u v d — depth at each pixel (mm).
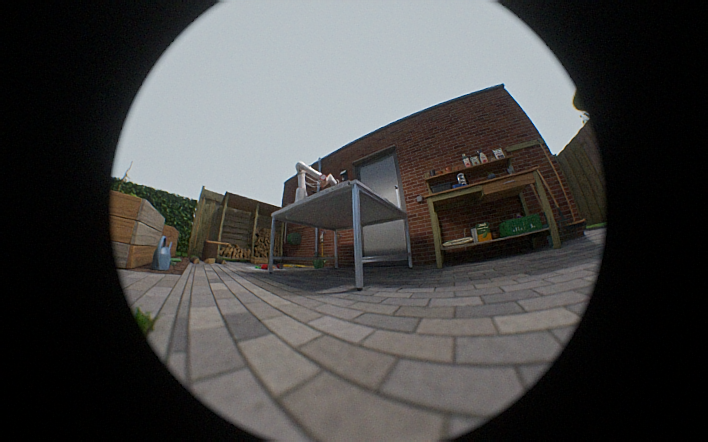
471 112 2042
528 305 255
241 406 84
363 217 2062
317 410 105
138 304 185
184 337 170
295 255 3883
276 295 711
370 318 446
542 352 102
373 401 122
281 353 227
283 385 141
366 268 2500
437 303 499
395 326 368
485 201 1614
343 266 2885
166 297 313
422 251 2122
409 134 2716
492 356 151
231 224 3317
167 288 391
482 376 120
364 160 3344
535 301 256
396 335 315
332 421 90
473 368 142
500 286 488
